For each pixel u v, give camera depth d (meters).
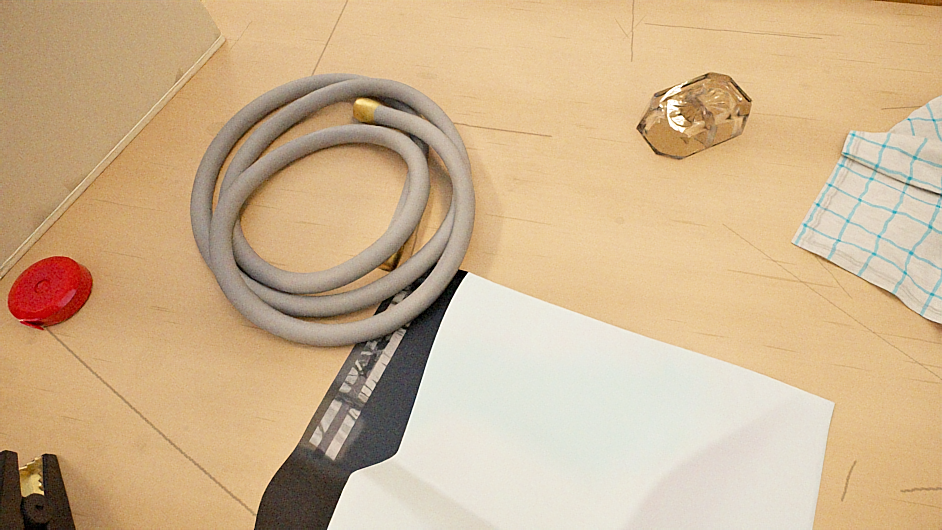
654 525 0.271
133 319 0.352
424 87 0.444
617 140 0.410
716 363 0.321
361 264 0.329
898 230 0.356
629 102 0.428
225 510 0.295
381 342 0.338
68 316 0.352
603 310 0.343
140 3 0.395
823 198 0.376
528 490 0.264
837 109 0.417
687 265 0.356
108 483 0.304
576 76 0.444
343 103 0.439
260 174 0.386
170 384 0.330
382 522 0.270
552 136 0.414
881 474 0.291
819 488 0.289
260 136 0.407
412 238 0.374
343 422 0.315
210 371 0.333
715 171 0.393
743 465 0.293
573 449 0.282
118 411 0.323
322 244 0.375
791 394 0.311
